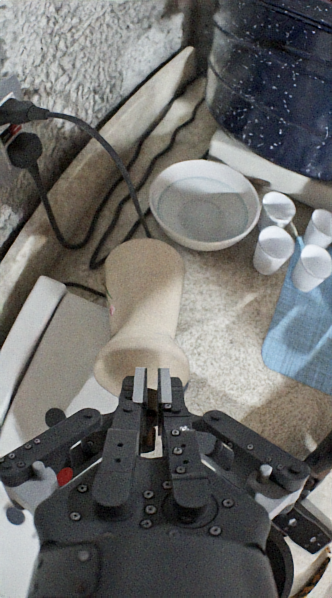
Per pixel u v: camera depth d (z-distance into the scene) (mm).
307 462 311
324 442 321
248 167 485
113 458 112
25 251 375
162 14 450
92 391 307
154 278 256
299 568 294
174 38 570
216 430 137
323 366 407
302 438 372
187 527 88
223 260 467
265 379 403
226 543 63
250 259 469
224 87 381
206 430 142
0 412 292
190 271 459
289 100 318
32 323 329
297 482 104
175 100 627
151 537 62
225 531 86
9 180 276
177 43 599
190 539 62
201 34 620
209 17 561
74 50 317
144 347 205
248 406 390
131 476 102
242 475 127
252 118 380
